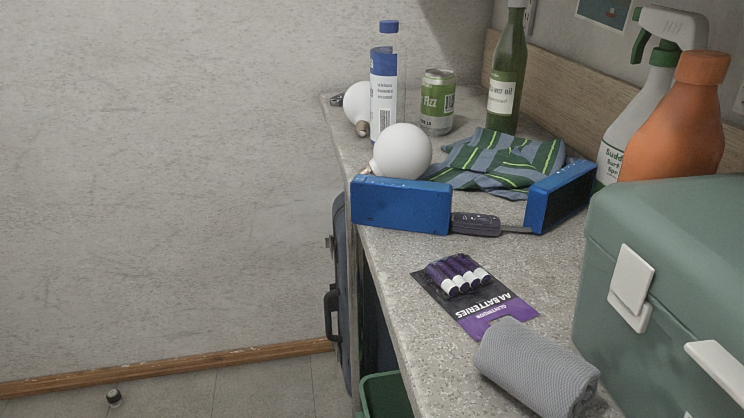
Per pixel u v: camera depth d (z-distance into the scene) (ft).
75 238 4.330
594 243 1.329
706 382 1.013
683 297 1.035
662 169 1.534
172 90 3.874
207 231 4.534
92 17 3.538
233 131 4.122
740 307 0.917
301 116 4.166
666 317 1.103
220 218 4.493
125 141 4.001
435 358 1.505
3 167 3.930
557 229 2.168
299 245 4.793
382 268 1.914
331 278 5.062
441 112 3.086
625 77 2.555
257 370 5.269
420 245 2.057
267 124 4.146
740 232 1.094
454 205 2.364
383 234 2.134
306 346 5.406
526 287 1.809
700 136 1.517
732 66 1.958
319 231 4.757
